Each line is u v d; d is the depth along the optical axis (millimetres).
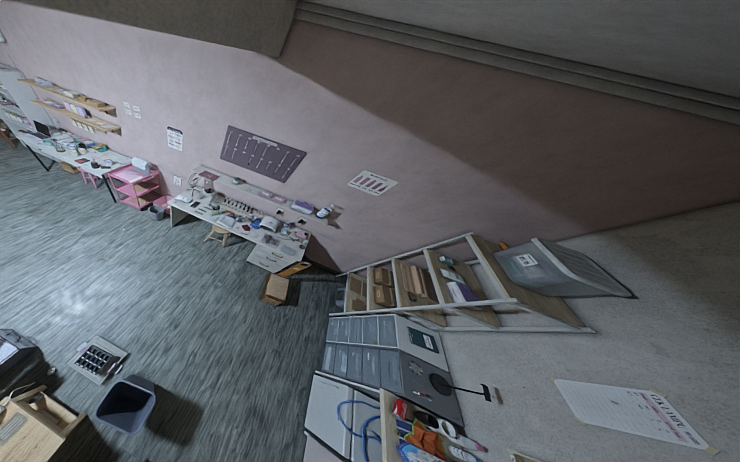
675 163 916
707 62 538
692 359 793
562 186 1137
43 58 2068
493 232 1491
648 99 815
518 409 1057
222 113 1686
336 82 1209
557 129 986
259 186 2159
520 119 1012
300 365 1917
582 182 1091
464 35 853
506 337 1266
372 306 1917
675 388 785
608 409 865
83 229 2558
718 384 732
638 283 1000
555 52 764
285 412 1644
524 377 1107
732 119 773
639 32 485
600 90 846
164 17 512
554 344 1094
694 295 868
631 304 979
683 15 388
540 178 1151
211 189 2350
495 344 1288
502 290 1139
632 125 887
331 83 1223
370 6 810
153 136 2265
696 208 991
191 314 2060
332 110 1330
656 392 808
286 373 1846
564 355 1045
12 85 2387
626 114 873
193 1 548
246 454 1434
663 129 862
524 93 945
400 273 1905
